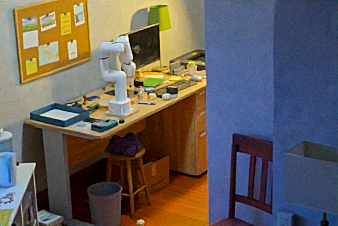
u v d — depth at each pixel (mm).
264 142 4240
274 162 3615
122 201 5847
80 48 5763
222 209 4679
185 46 6973
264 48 4210
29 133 5469
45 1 5373
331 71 3325
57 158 5356
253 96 4334
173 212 5639
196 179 6187
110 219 5380
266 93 4282
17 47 5234
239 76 4348
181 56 6795
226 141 4522
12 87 5263
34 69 5389
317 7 3279
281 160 3591
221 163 4587
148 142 6365
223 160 4573
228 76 4389
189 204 5757
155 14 6263
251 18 4203
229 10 4265
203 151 6188
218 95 4463
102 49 5289
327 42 3298
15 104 5311
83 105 5638
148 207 5733
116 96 5380
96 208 5354
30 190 4644
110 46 5263
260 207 4347
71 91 5774
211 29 4365
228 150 4533
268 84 4259
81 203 5839
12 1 5143
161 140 6282
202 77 6195
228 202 4639
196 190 5988
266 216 4513
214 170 4630
